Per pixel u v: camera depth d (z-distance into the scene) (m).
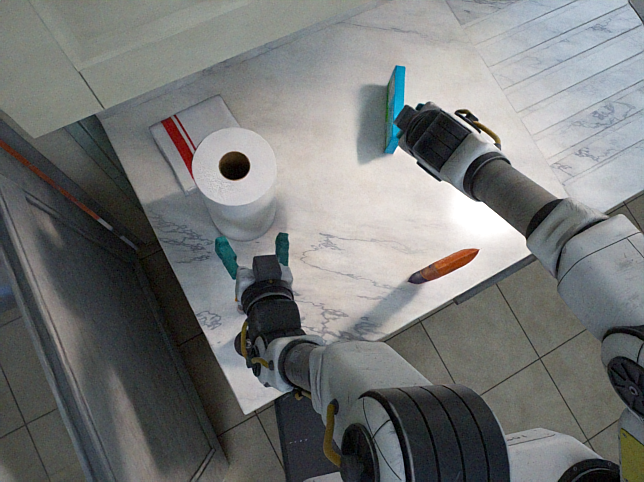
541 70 1.073
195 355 1.729
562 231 0.415
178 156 0.935
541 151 1.031
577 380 1.860
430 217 0.973
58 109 0.356
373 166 0.982
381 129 1.001
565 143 1.041
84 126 0.970
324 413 0.397
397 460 0.278
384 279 0.936
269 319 0.624
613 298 0.375
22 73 0.308
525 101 1.052
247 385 0.869
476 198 0.532
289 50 1.016
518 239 0.983
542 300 1.911
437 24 1.068
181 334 1.738
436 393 0.318
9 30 0.275
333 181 0.967
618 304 0.373
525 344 1.867
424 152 0.564
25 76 0.312
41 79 0.321
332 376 0.385
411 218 0.968
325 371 0.397
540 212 0.443
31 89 0.325
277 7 0.375
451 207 0.982
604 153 1.046
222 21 0.359
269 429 1.704
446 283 0.948
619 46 1.109
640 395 0.363
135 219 1.518
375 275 0.936
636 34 1.121
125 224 1.511
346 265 0.934
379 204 0.967
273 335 0.600
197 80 0.978
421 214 0.972
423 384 0.358
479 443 0.294
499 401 1.811
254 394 0.867
